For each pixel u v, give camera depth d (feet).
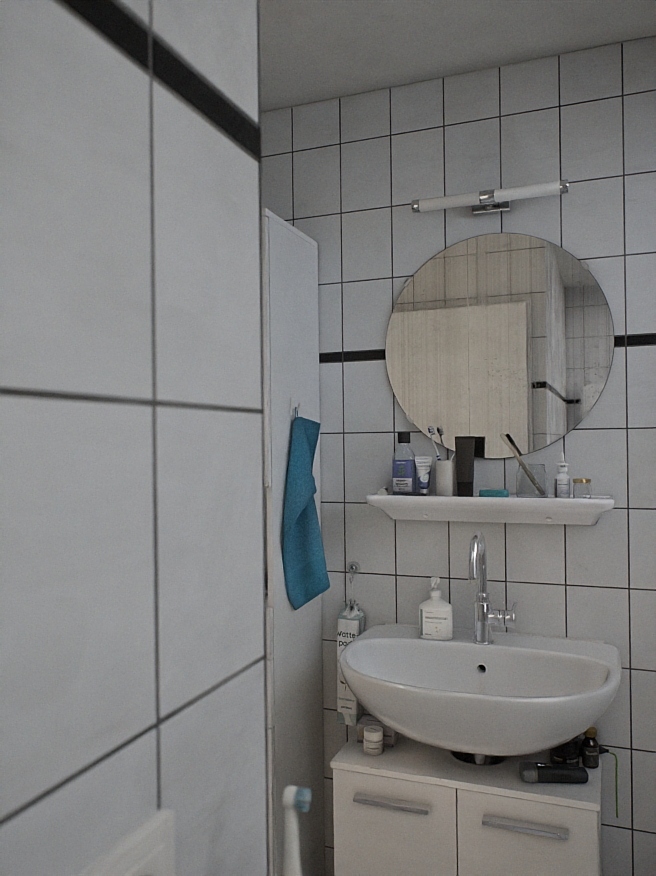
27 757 1.167
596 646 5.977
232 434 1.812
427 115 6.643
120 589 1.395
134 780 1.425
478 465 6.477
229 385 1.801
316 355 6.954
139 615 1.449
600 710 5.007
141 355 1.465
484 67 6.441
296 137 7.119
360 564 6.881
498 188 6.413
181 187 1.611
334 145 6.978
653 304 5.959
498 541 6.413
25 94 1.180
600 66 6.105
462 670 6.101
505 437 6.187
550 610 6.254
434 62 6.346
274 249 6.108
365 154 6.861
